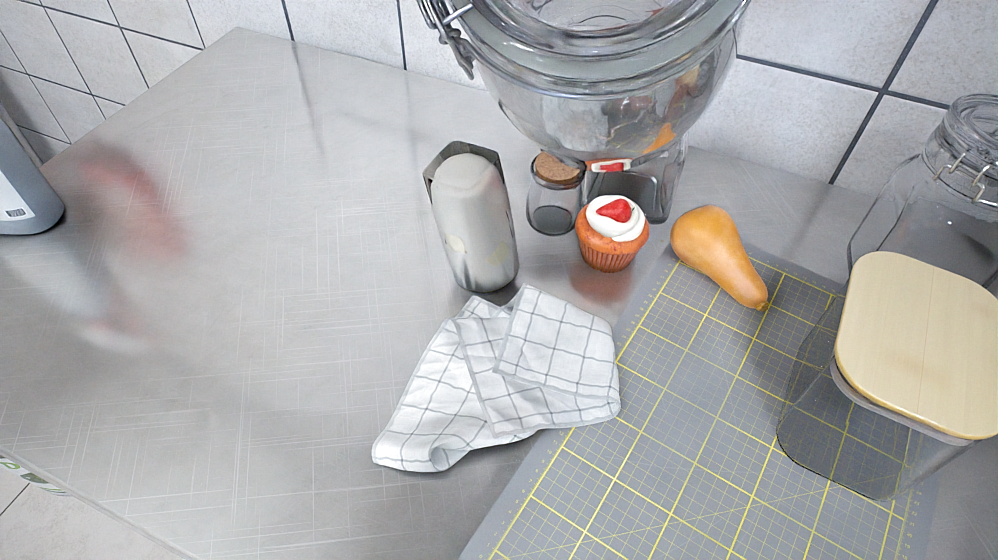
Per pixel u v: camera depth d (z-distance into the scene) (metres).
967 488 0.497
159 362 0.559
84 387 0.541
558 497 0.484
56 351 0.564
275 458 0.503
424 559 0.455
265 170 0.736
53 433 0.511
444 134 0.788
